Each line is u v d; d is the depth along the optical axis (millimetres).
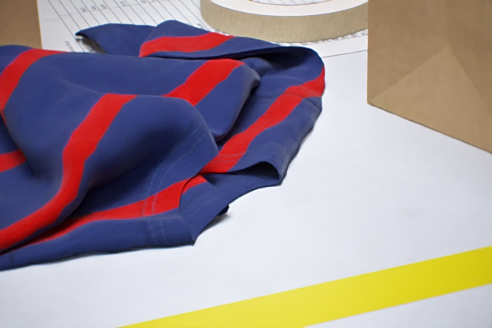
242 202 617
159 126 620
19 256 568
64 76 662
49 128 626
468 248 576
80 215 603
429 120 683
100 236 575
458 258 568
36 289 553
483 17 633
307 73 739
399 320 527
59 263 571
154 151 626
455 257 569
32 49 688
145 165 627
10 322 531
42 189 615
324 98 721
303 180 636
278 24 788
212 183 632
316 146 668
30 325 529
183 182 617
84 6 857
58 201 585
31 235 577
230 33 805
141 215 602
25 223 578
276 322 527
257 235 590
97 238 575
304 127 674
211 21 817
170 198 612
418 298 541
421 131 682
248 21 794
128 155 612
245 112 700
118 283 556
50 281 558
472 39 645
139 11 847
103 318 532
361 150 663
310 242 583
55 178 608
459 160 652
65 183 592
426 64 676
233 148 659
